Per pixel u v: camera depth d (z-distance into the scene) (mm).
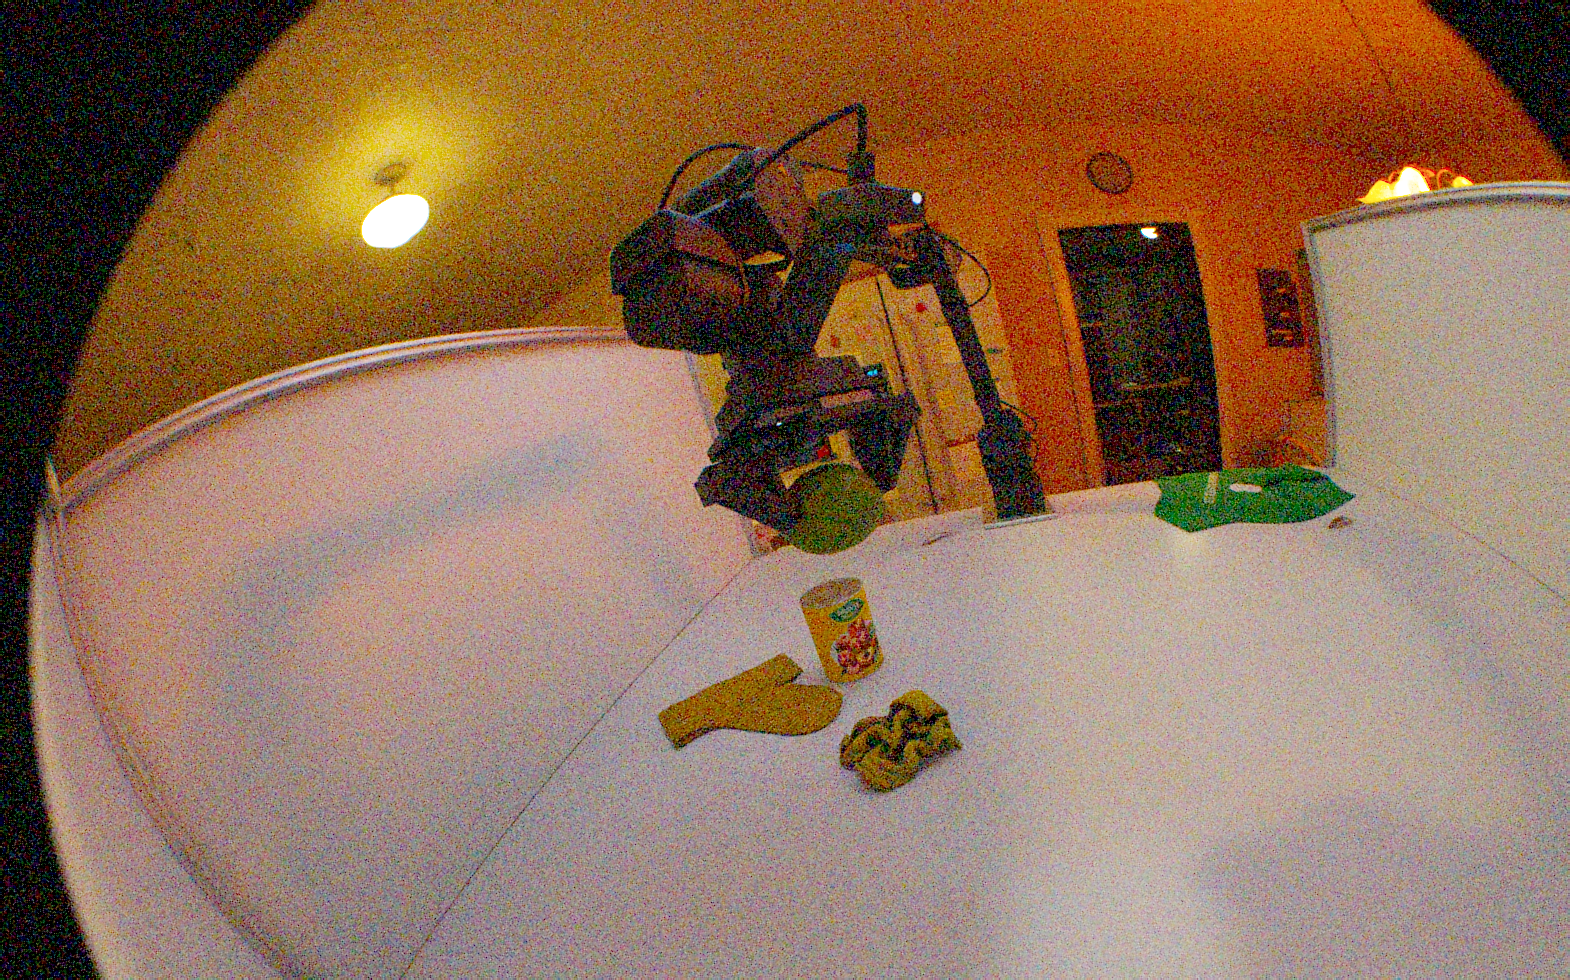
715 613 919
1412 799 209
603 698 677
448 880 378
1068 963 237
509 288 2144
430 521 421
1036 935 260
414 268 1312
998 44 1061
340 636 308
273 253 480
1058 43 1013
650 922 333
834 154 2020
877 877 333
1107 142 1829
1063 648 519
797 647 695
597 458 707
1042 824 334
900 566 870
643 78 919
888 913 304
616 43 673
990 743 425
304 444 255
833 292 228
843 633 546
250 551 207
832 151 1977
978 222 2281
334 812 271
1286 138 1380
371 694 337
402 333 1798
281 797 218
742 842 394
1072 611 581
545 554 597
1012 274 2419
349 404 301
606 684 687
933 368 2091
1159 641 478
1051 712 437
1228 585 528
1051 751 394
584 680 645
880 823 379
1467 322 268
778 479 266
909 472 2360
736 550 1122
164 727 104
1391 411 547
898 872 333
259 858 177
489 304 2191
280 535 239
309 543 273
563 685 606
